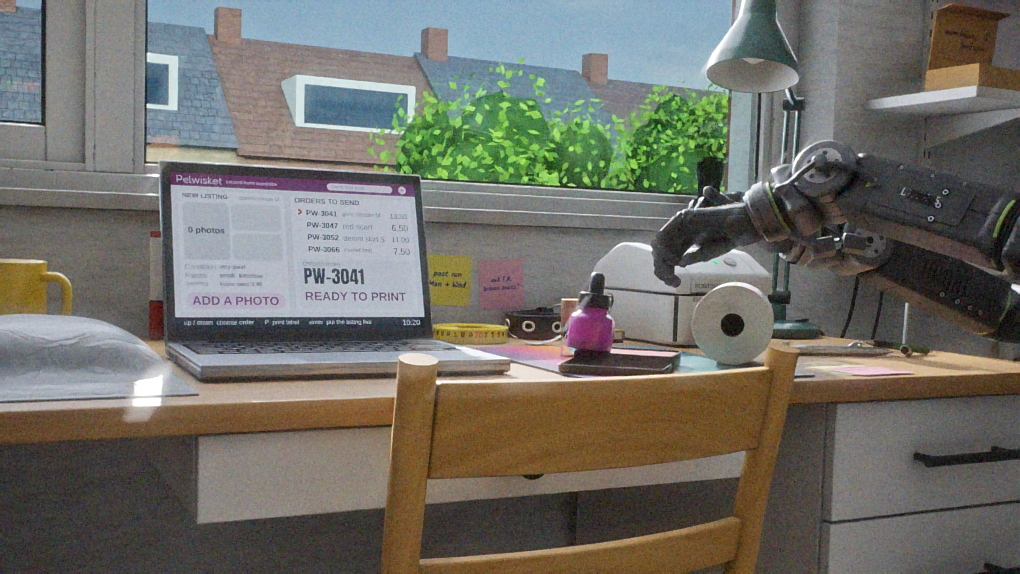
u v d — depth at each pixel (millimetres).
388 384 1029
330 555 1602
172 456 1008
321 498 950
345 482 959
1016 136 2196
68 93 1504
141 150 1545
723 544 997
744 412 963
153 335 1369
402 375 793
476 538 1709
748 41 1426
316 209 1301
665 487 1505
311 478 945
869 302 2048
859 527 1242
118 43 1514
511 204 1807
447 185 1761
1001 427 1337
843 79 1981
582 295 1211
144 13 1535
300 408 916
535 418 839
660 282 1511
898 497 1266
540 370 1180
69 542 1437
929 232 1047
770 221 1145
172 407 868
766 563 1317
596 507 1669
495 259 1690
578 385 847
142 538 1479
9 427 815
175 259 1216
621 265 1594
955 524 1313
